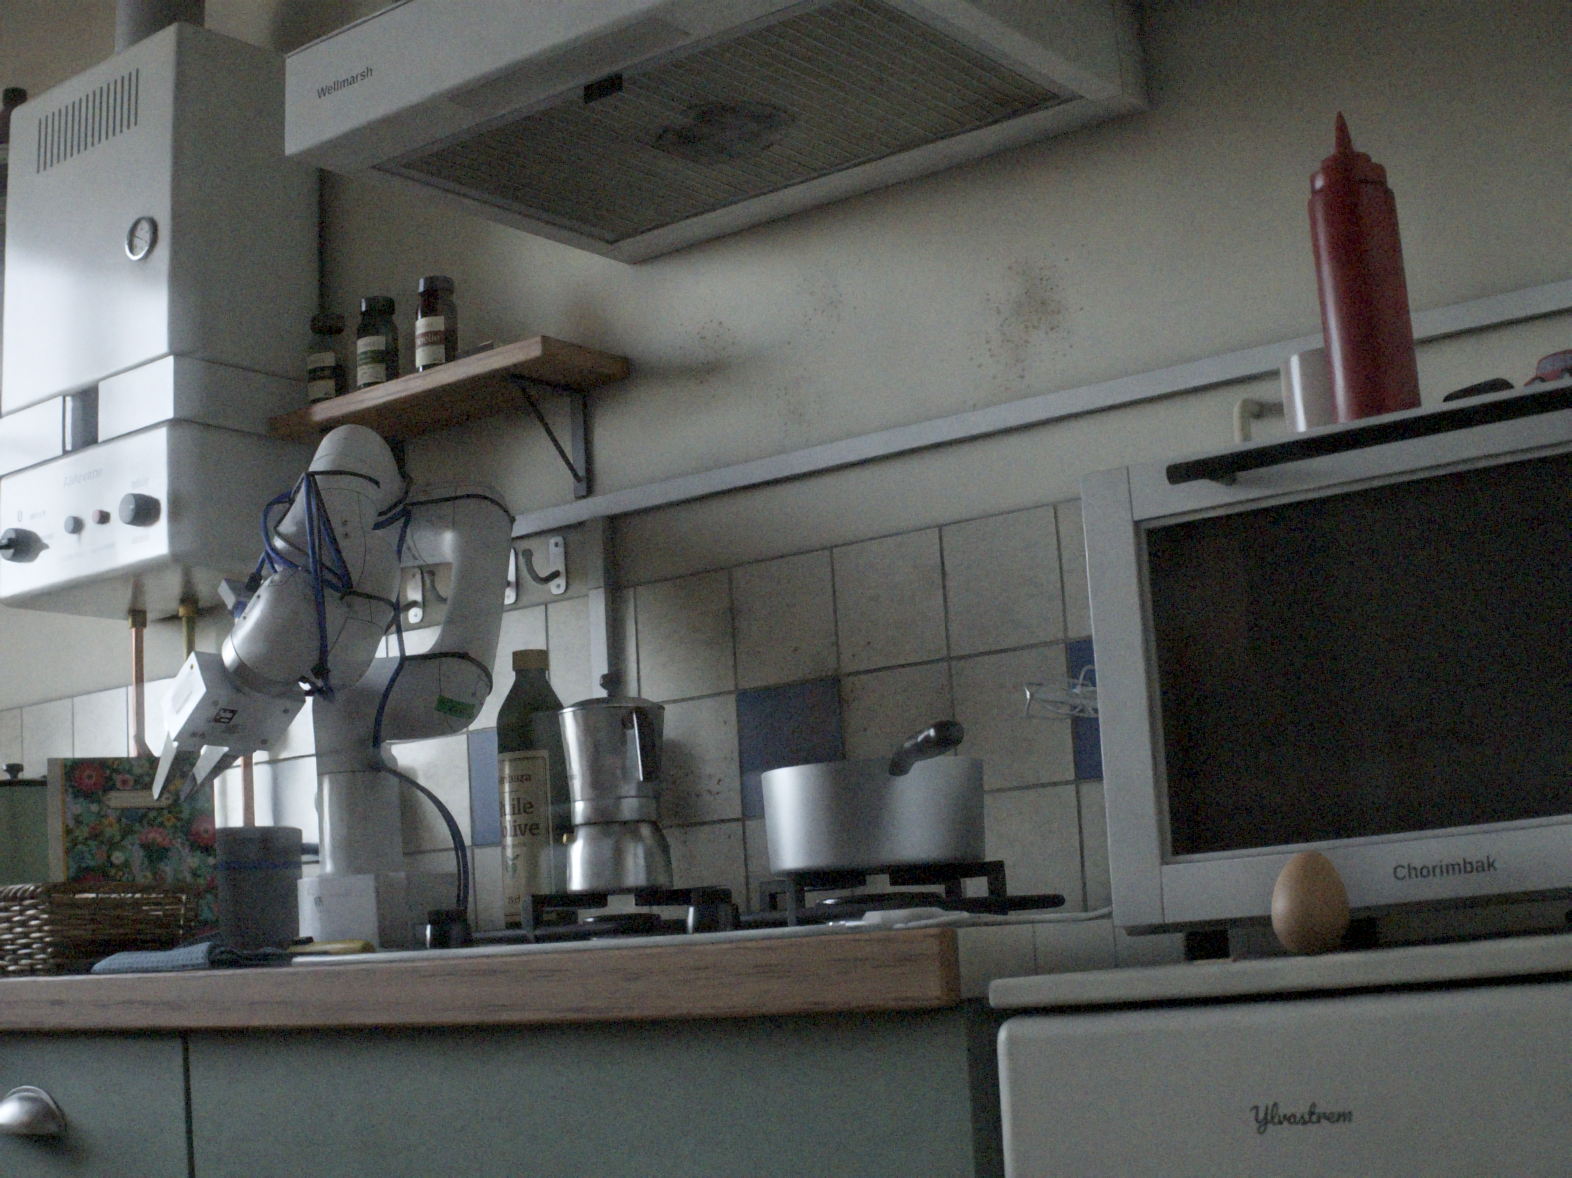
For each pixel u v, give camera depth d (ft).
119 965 5.687
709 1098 4.395
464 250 7.805
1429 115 5.644
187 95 7.791
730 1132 4.355
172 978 5.355
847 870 5.339
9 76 9.843
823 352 6.789
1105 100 6.077
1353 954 3.590
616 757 5.950
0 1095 5.897
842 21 5.499
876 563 6.563
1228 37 6.032
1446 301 5.575
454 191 6.530
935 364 6.534
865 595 6.576
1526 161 5.468
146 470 7.623
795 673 6.704
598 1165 4.554
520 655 6.733
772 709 6.744
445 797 7.560
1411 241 5.649
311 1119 5.105
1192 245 6.047
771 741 6.734
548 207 6.746
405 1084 4.922
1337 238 4.277
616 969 4.480
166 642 8.639
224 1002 5.224
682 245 7.139
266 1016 5.125
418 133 6.018
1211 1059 3.667
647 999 4.423
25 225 8.287
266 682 6.539
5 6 9.947
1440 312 5.542
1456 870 3.832
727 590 6.894
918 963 4.043
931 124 6.252
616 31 5.438
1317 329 5.794
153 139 7.815
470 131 6.050
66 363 8.004
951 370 6.497
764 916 5.260
